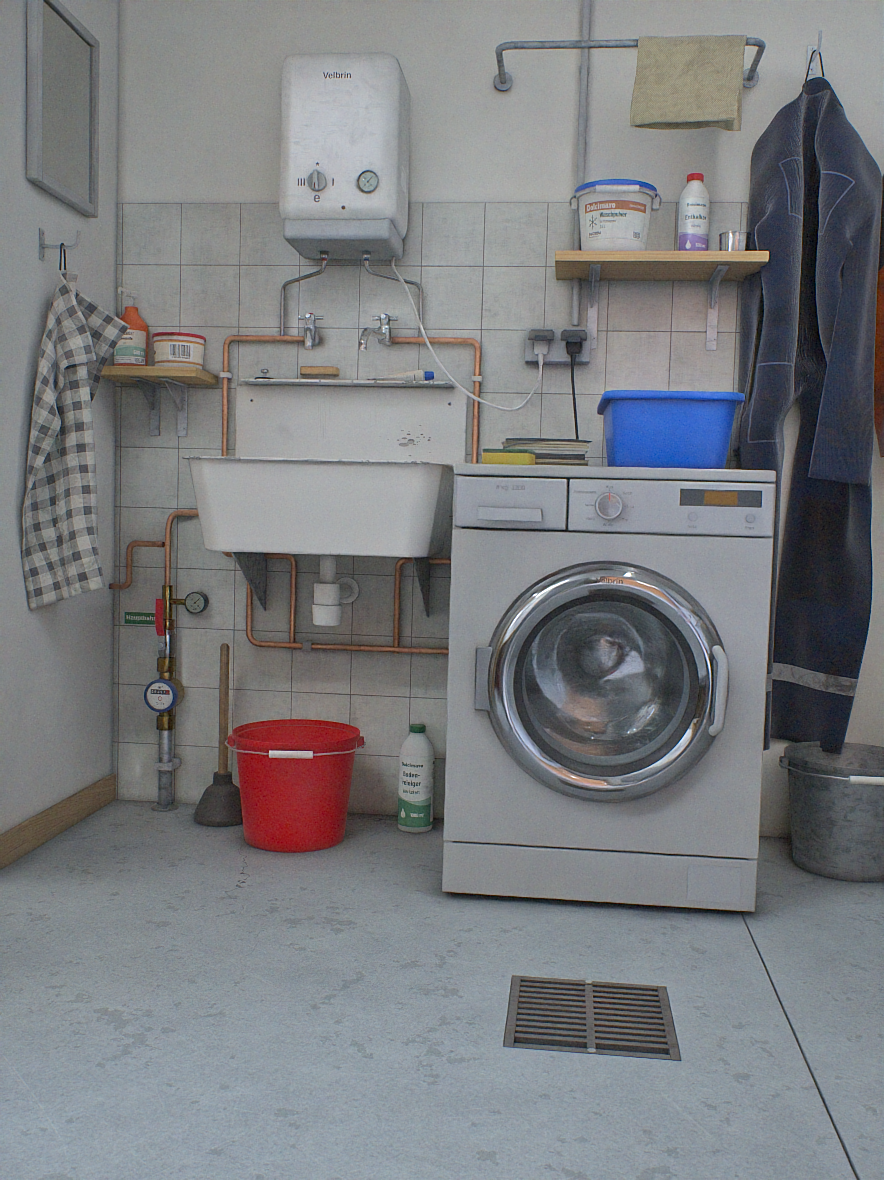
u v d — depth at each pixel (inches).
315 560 107.79
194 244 107.11
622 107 102.32
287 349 106.78
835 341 95.13
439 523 96.45
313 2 104.74
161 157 107.23
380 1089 56.63
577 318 102.70
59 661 98.96
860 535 98.46
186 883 87.09
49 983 68.10
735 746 81.81
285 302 106.51
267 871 90.57
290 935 76.97
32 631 93.75
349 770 98.12
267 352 107.01
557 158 103.23
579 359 101.74
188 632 109.63
